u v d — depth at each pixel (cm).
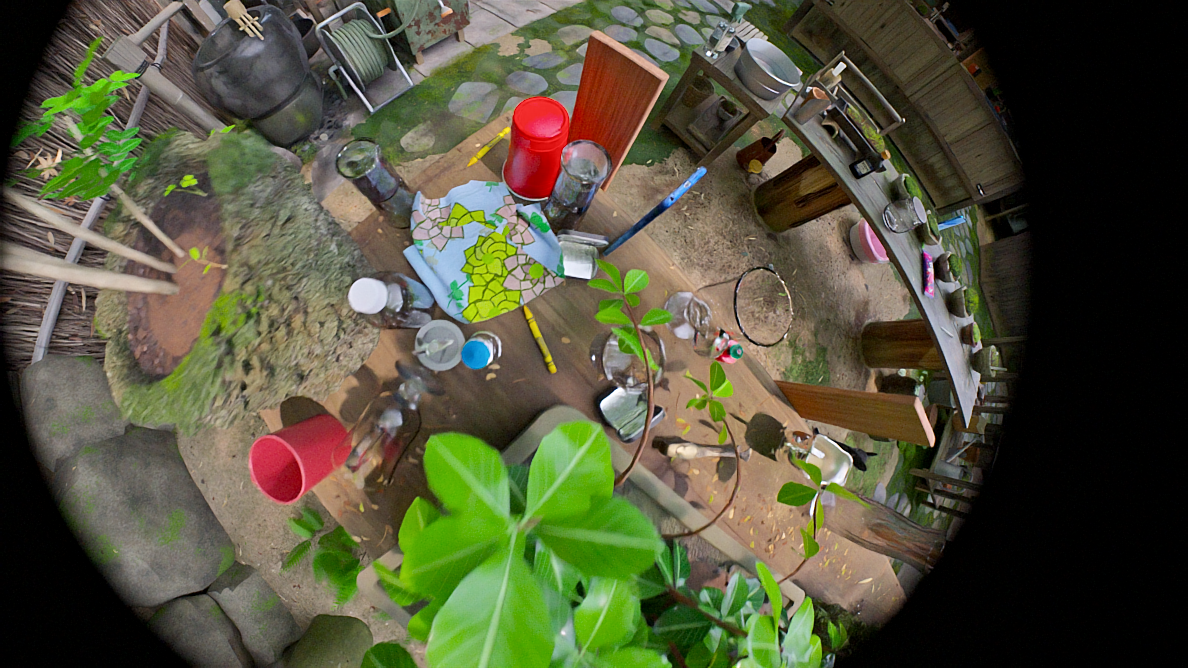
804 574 24.1
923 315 54.3
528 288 34.7
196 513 42.3
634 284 25.8
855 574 22.1
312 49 132.7
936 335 51.0
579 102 29.9
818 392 25.9
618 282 25.2
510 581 6.6
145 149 16.8
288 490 22.7
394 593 10.3
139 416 11.7
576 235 31.4
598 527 8.2
